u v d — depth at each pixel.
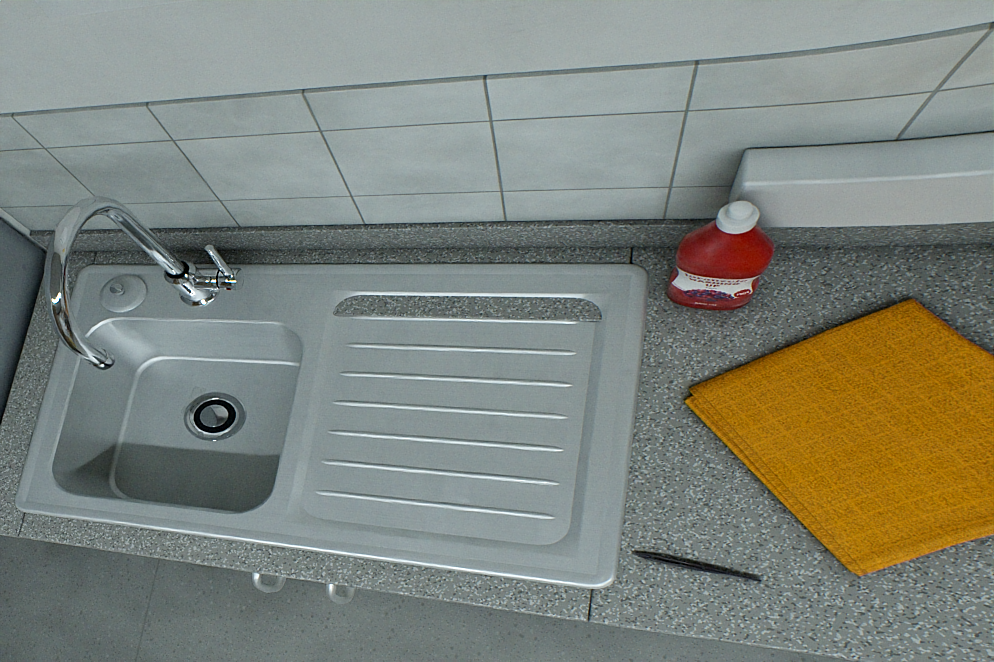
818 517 0.875
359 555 1.039
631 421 0.977
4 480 1.257
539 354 1.043
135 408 1.385
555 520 0.980
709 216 0.952
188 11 0.759
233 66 0.829
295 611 1.943
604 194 0.943
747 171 0.807
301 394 1.129
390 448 1.072
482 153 0.900
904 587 0.845
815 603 0.866
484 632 1.792
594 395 1.001
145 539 1.148
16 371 1.309
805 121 0.763
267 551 1.084
